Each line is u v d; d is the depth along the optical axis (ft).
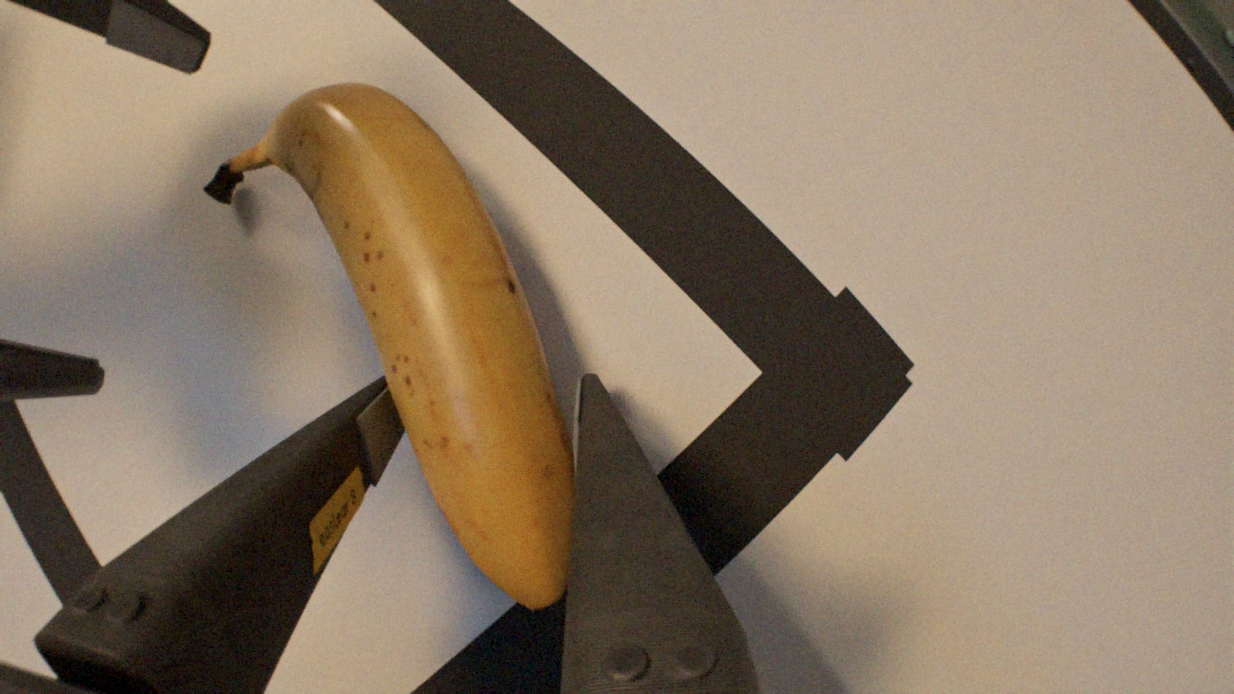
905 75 0.496
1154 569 0.446
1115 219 0.489
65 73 0.476
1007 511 0.449
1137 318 0.477
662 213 0.469
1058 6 0.523
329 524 0.278
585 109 0.479
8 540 0.411
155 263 0.453
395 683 0.418
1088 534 0.449
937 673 0.431
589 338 0.456
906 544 0.444
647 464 0.276
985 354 0.465
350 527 0.433
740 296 0.463
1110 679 0.430
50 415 0.430
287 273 0.455
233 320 0.449
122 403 0.436
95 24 0.268
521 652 0.425
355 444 0.323
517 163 0.472
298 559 0.242
